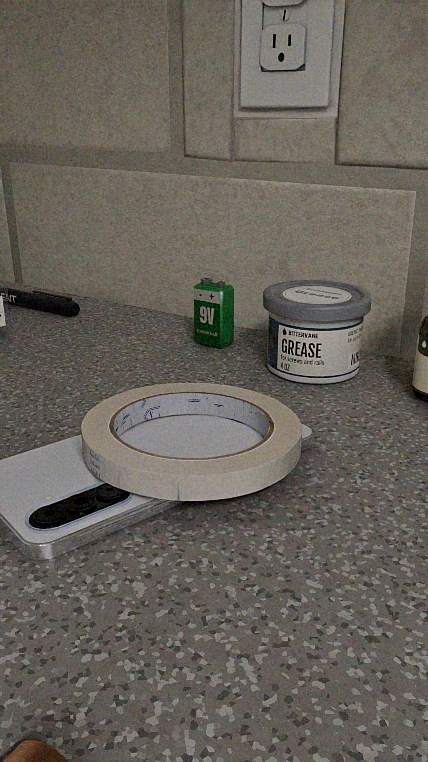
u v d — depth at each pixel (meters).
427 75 0.425
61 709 0.202
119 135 0.569
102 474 0.301
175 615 0.239
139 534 0.283
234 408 0.364
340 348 0.425
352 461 0.341
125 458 0.296
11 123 0.630
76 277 0.649
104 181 0.593
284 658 0.220
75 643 0.227
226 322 0.490
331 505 0.304
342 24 0.446
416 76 0.429
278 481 0.323
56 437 0.365
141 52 0.532
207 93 0.511
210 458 0.297
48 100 0.598
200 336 0.500
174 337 0.519
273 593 0.249
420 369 0.401
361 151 0.463
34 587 0.253
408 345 0.491
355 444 0.358
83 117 0.583
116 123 0.567
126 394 0.365
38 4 0.570
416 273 0.471
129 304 0.624
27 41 0.589
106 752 0.189
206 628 0.233
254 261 0.537
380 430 0.373
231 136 0.514
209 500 0.307
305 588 0.252
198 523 0.291
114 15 0.534
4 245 0.689
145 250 0.593
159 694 0.207
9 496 0.297
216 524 0.290
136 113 0.553
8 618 0.238
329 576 0.258
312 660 0.220
